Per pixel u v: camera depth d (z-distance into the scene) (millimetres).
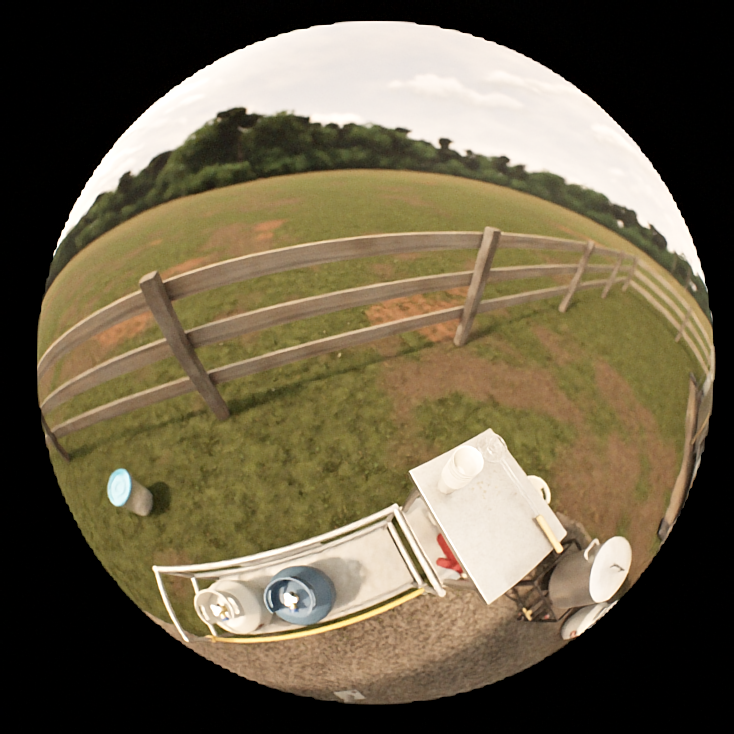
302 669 579
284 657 631
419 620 880
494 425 1817
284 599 711
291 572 830
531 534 629
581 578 545
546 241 2111
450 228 6089
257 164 36892
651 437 1595
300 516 1302
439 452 1655
